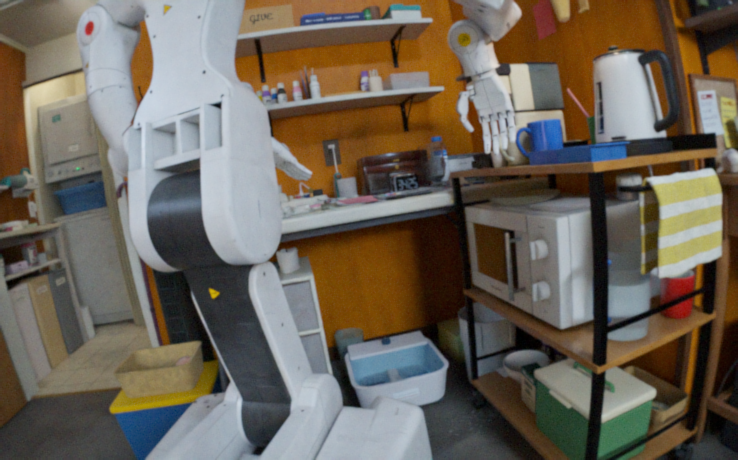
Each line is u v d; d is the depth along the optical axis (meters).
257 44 1.449
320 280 1.776
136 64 1.489
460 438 1.132
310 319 1.297
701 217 0.569
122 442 1.254
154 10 0.544
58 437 1.263
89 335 2.532
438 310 1.911
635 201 0.784
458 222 1.170
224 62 0.580
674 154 0.612
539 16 1.143
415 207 1.177
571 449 0.782
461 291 1.924
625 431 0.712
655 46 0.753
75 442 1.237
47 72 2.400
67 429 1.328
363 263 1.806
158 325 1.648
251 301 0.600
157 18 0.542
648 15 0.742
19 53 2.240
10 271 1.799
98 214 2.725
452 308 1.925
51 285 2.158
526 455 0.991
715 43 0.677
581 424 0.741
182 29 0.530
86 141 2.628
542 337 0.804
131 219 0.540
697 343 0.828
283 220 1.107
